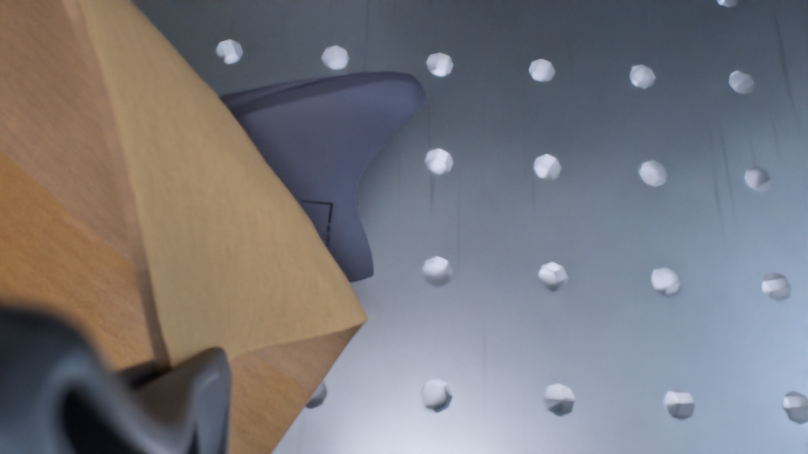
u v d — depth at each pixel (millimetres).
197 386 107
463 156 254
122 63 119
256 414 213
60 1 191
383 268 237
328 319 173
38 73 218
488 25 276
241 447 210
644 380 230
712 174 259
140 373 111
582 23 279
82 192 222
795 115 271
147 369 115
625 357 232
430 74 266
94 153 213
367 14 273
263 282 159
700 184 257
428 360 227
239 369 217
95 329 219
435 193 248
